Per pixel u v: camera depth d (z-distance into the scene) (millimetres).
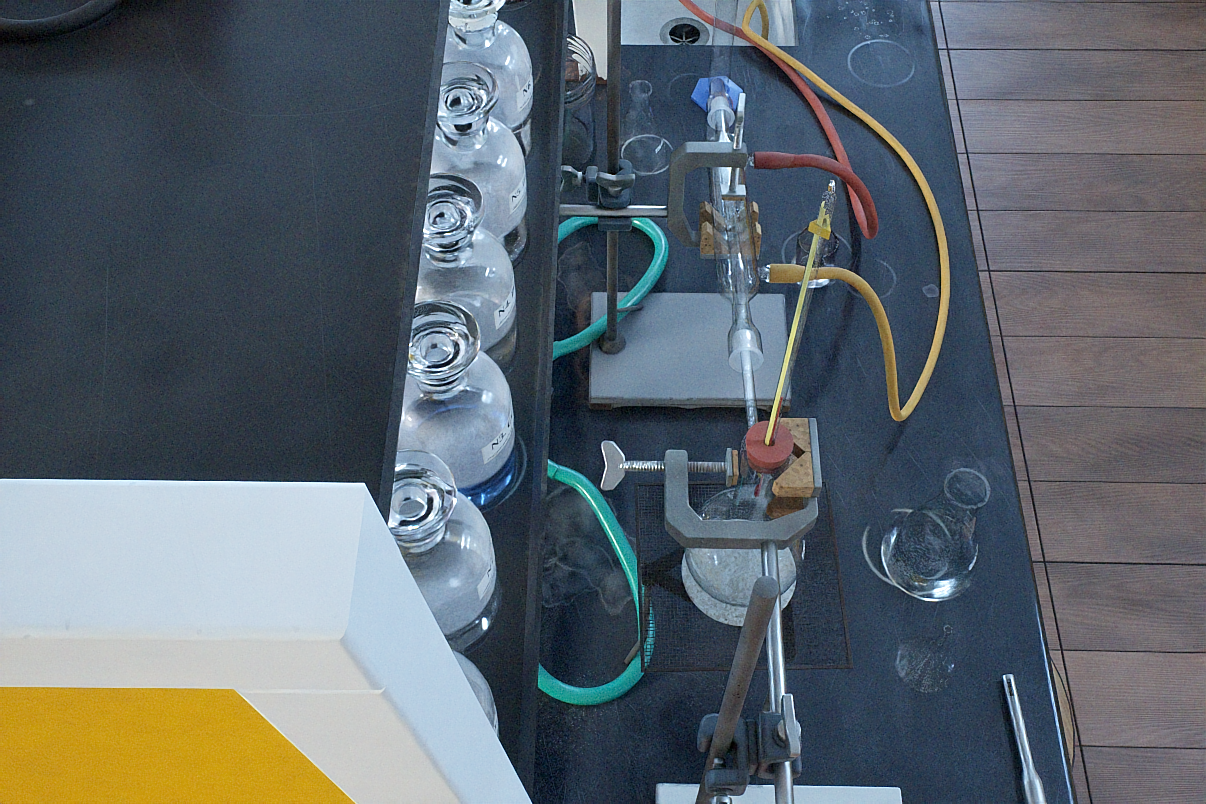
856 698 1048
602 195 967
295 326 438
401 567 320
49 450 411
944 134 1394
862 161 1372
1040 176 2427
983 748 1026
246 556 278
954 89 2556
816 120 1405
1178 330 2231
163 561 277
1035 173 2431
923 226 1323
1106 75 2574
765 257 1300
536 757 1022
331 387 424
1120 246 2334
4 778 412
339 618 270
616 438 1183
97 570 276
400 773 372
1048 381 2173
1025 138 2480
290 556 278
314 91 499
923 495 1151
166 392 423
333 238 459
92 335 436
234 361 430
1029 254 2324
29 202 468
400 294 445
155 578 275
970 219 2369
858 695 1050
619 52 882
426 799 400
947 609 1091
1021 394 2159
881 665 1064
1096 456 2093
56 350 432
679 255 1302
